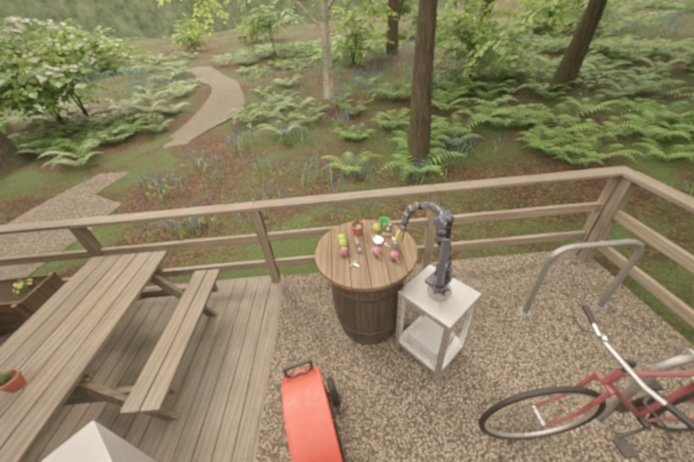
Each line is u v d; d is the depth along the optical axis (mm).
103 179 5895
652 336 2429
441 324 1864
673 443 1867
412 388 2246
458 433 1987
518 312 2708
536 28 15668
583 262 3140
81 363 1833
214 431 2126
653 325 2505
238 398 2297
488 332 2571
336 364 2452
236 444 2047
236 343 2700
